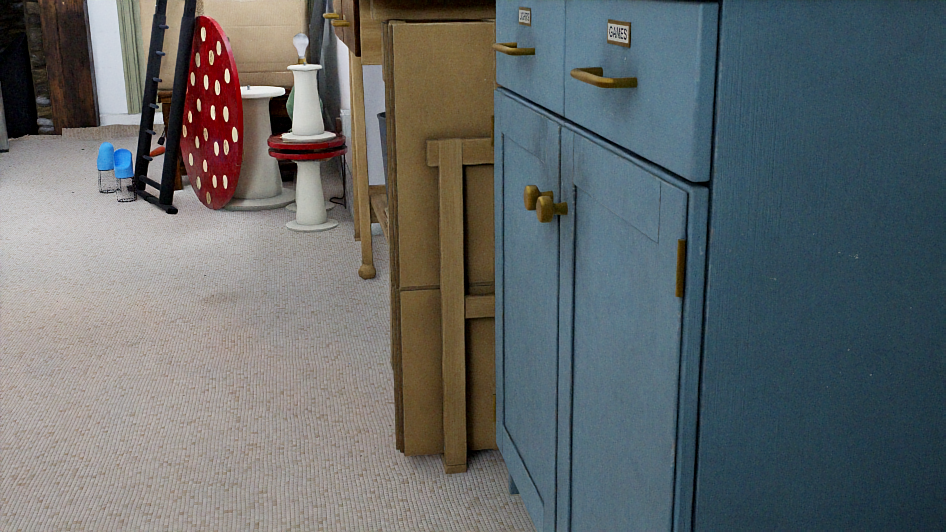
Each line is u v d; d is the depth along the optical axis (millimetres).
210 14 4297
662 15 904
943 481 990
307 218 3694
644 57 955
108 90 5907
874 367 941
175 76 3938
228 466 1936
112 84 5902
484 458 1956
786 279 900
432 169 1762
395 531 1704
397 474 1897
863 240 904
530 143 1405
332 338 2605
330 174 4717
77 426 2115
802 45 845
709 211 876
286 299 2920
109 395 2268
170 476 1900
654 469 984
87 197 4288
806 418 943
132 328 2696
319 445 2017
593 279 1163
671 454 936
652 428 982
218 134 3870
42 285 3079
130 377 2368
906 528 997
